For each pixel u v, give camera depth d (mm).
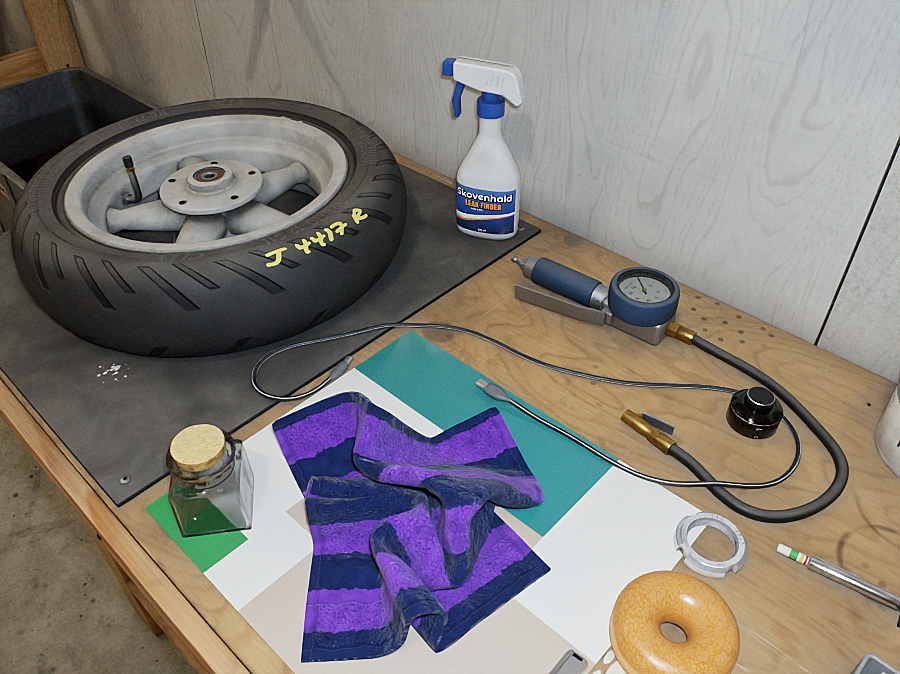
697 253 868
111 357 797
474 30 936
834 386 764
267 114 1007
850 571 600
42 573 1586
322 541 615
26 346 812
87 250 741
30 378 773
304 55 1210
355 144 920
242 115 1001
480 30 929
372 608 575
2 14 2141
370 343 821
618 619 534
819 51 664
